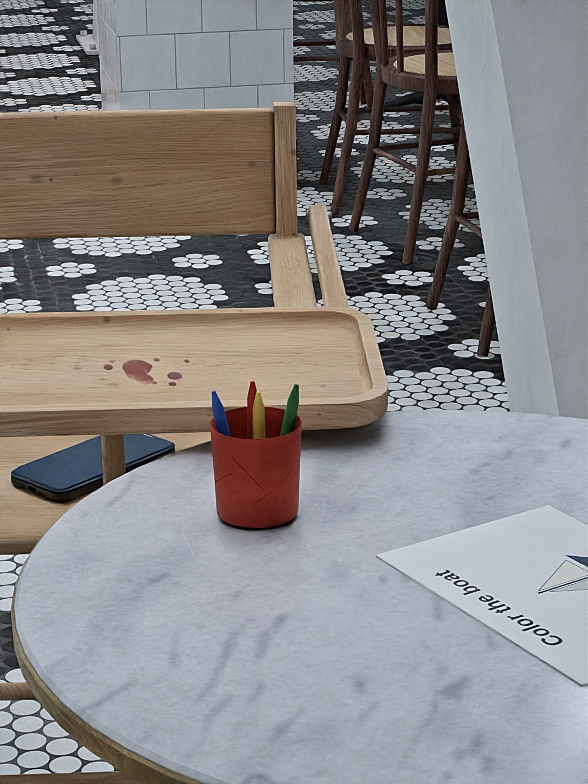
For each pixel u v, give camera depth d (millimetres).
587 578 1185
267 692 1054
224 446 1247
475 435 1429
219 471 1261
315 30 8004
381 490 1329
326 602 1161
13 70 7160
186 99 5132
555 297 2439
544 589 1171
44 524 1739
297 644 1109
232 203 1942
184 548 1239
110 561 1221
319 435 1432
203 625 1133
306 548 1237
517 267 2516
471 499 1312
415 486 1335
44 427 1385
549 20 2539
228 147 1927
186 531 1265
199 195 1939
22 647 1117
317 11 8527
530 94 2507
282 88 5180
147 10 5025
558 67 2524
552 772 971
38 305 4261
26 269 4544
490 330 3868
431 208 5066
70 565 1216
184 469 1370
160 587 1184
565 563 1206
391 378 3762
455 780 965
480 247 4687
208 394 1442
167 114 1915
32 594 1176
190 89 5125
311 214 1928
